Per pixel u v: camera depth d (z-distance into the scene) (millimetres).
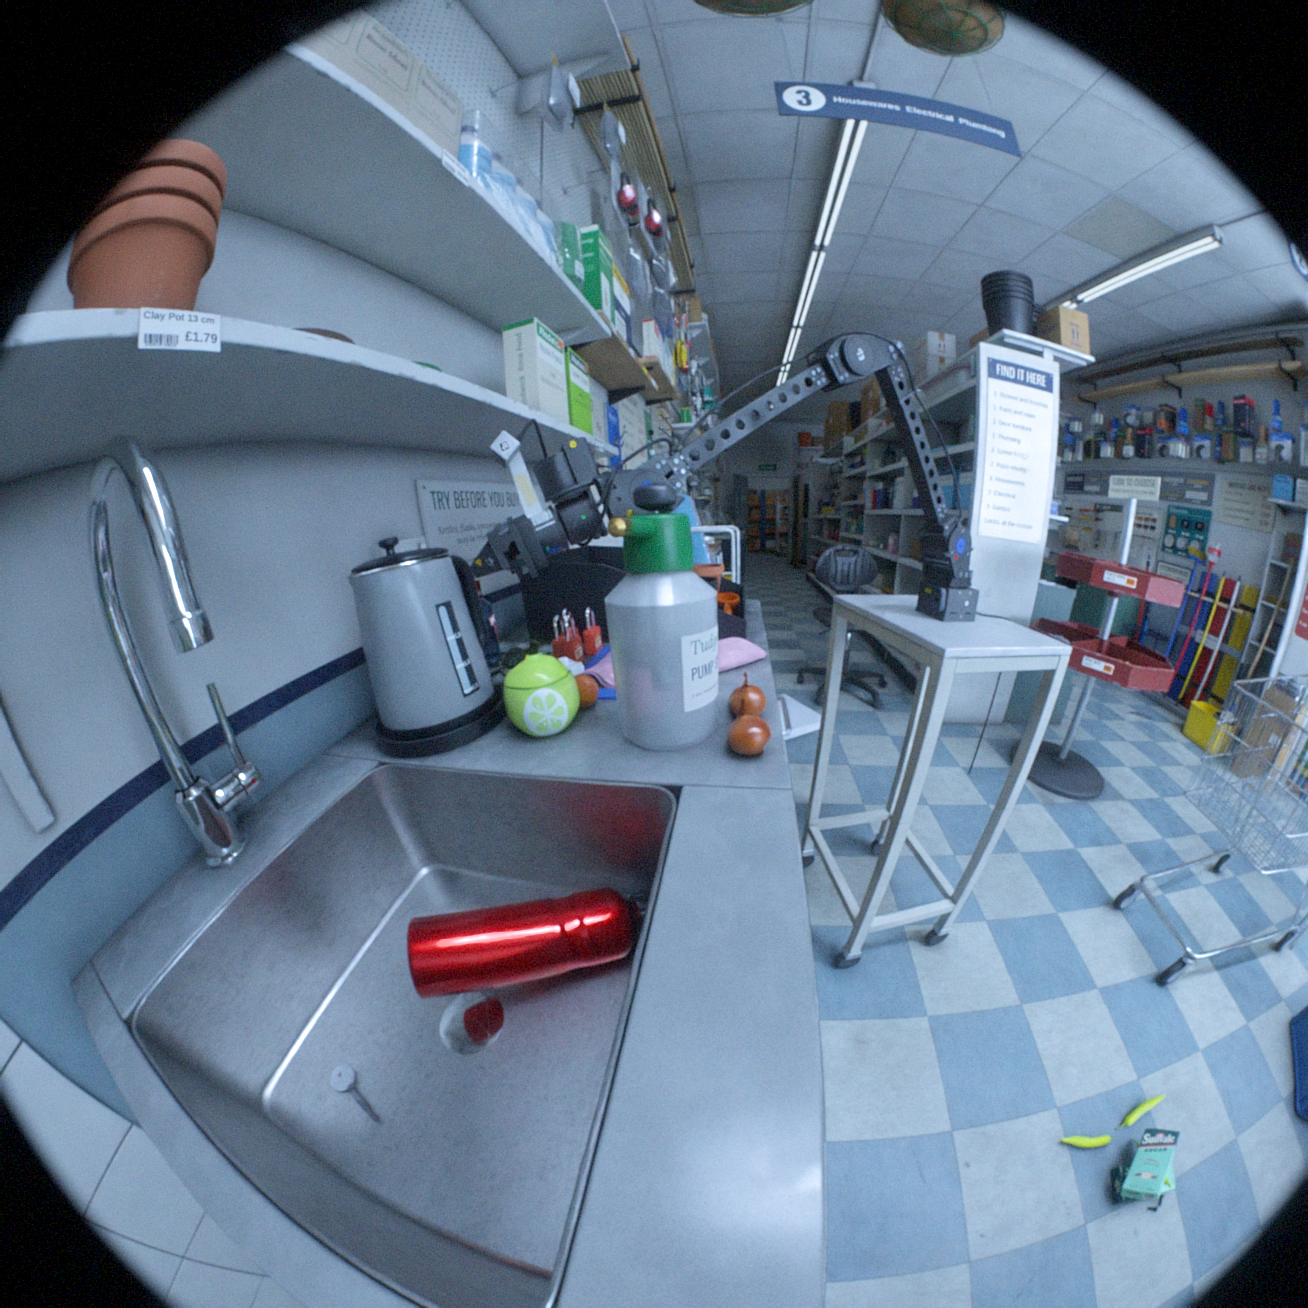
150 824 214
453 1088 250
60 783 124
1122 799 1391
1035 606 1797
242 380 165
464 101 248
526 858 446
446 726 432
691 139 965
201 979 177
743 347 3933
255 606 335
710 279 2452
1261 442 852
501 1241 149
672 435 2845
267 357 157
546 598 750
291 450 337
